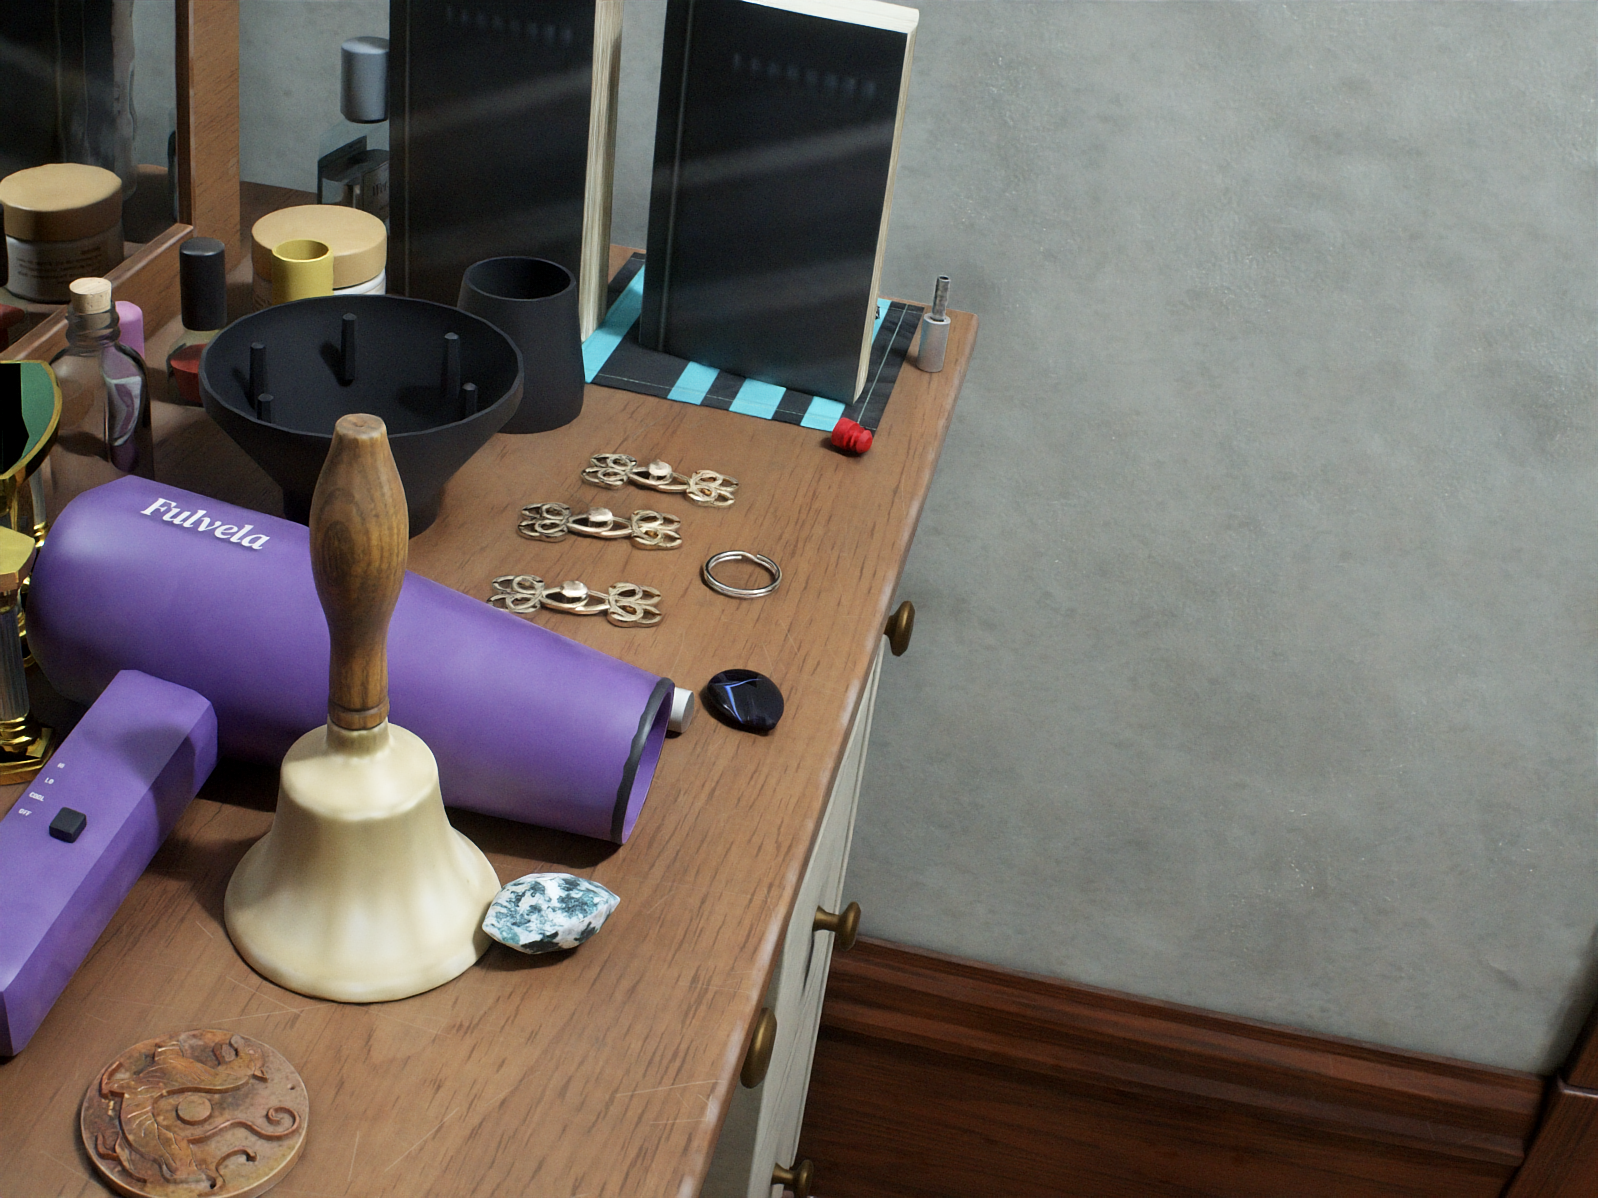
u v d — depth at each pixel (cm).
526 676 55.6
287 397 73.3
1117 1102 125.8
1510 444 98.5
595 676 56.2
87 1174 44.5
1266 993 121.0
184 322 76.7
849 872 122.6
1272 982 120.4
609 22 80.1
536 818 56.6
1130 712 112.0
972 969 123.8
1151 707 111.6
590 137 81.7
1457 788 110.1
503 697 55.2
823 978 118.7
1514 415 97.6
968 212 98.3
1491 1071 120.1
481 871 55.0
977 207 98.0
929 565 109.6
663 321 86.9
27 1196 43.6
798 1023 105.9
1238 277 97.0
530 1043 50.8
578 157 82.1
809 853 60.8
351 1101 48.0
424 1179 46.2
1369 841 113.3
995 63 93.9
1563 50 87.3
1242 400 100.5
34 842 49.0
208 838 55.9
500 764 55.3
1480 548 102.0
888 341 92.0
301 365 73.9
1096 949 121.8
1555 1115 118.4
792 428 83.2
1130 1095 125.3
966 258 99.6
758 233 82.7
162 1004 49.9
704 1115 49.4
